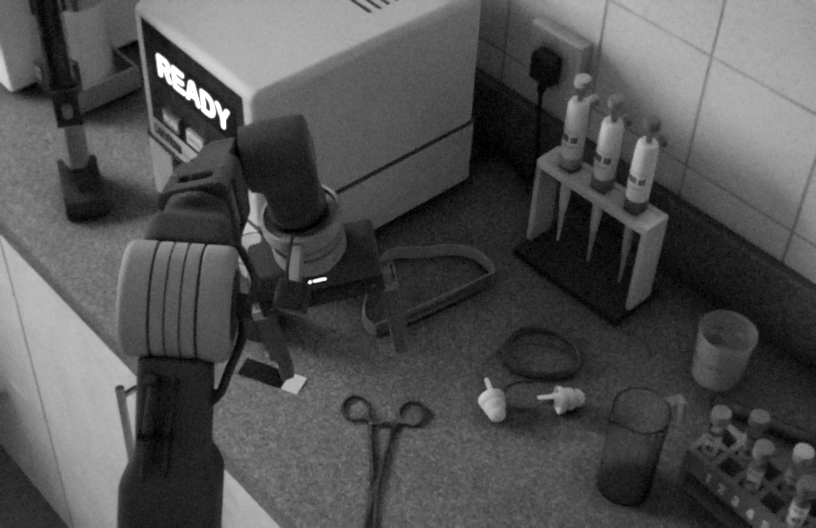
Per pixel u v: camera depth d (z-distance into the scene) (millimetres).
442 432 1352
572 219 1614
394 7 1429
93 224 1577
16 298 1786
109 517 1947
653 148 1350
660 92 1448
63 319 1654
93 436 1803
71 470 1999
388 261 1111
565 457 1333
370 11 1420
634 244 1575
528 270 1541
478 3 1462
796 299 1406
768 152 1365
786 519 1210
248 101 1306
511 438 1349
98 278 1507
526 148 1654
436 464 1320
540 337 1459
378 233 1582
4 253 1736
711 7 1335
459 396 1390
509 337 1442
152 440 757
